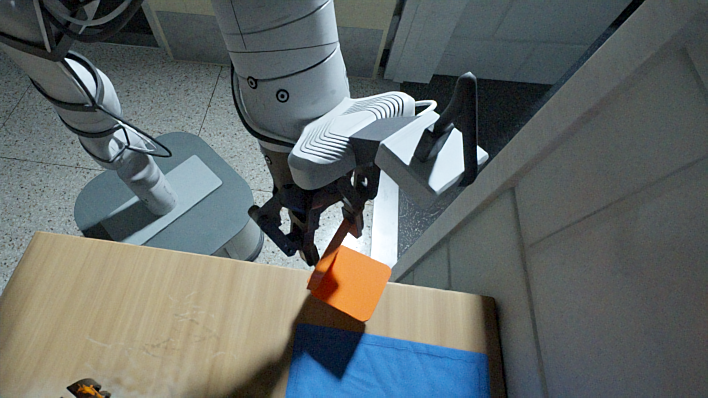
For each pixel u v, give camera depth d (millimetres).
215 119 1527
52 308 430
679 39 244
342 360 397
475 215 515
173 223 974
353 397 380
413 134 154
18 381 394
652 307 241
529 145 384
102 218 984
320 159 182
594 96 302
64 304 432
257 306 427
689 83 239
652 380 235
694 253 220
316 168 182
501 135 1466
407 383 386
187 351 405
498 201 456
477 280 484
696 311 215
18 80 1649
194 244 945
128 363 400
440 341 406
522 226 404
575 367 298
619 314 264
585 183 314
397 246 1250
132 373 395
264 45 180
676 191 236
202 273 447
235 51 192
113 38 1771
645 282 248
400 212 1311
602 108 305
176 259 456
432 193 141
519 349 373
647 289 246
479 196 487
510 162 418
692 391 211
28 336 415
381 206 1319
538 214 373
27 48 328
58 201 1354
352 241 1261
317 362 397
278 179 258
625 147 279
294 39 178
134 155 746
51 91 429
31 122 1534
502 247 431
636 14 273
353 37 1422
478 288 478
